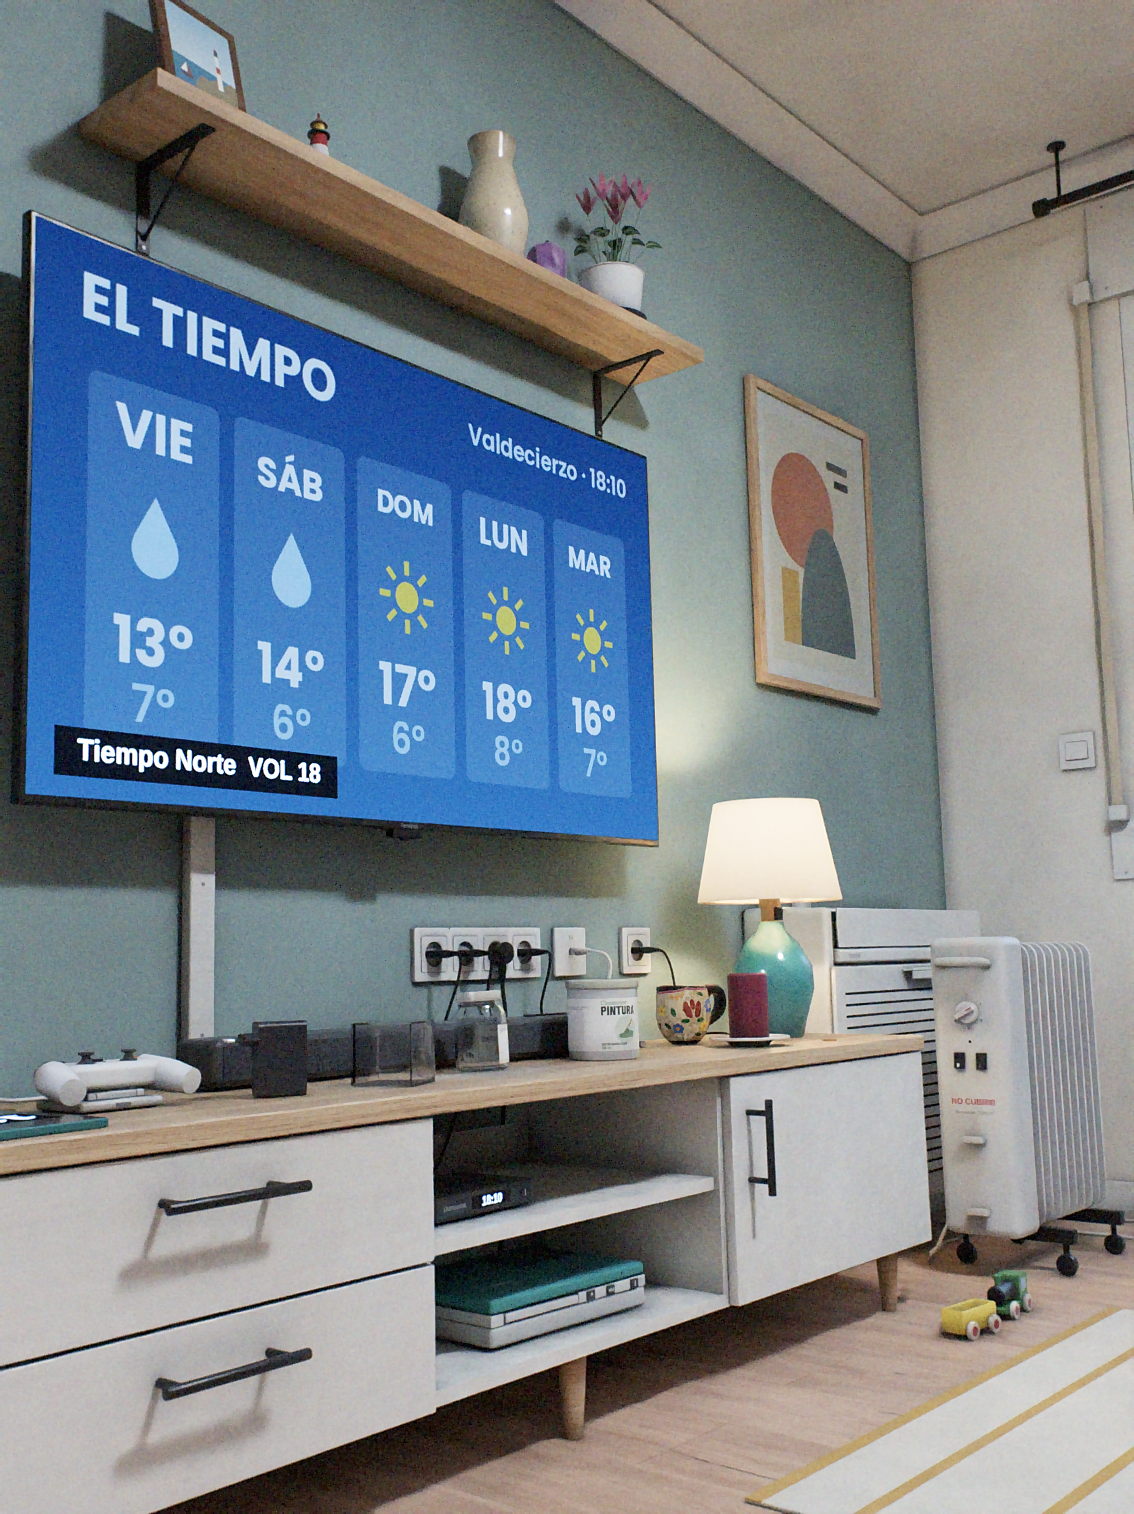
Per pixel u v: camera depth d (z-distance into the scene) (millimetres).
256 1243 1496
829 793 3346
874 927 3021
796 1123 2280
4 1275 1292
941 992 2843
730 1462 1805
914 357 3912
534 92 2775
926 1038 3134
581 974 2605
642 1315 2011
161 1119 1478
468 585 2351
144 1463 1377
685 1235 2172
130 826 1949
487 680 2362
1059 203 3527
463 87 2620
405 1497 1715
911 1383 2116
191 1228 1440
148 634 1884
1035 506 3668
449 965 2359
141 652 1873
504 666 2397
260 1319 1490
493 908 2463
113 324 1892
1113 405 3563
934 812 3735
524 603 2451
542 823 2429
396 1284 1631
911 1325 2441
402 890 2310
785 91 3299
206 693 1943
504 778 2370
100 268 1886
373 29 2459
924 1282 2752
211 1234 1456
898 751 3621
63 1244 1337
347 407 2189
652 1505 1671
